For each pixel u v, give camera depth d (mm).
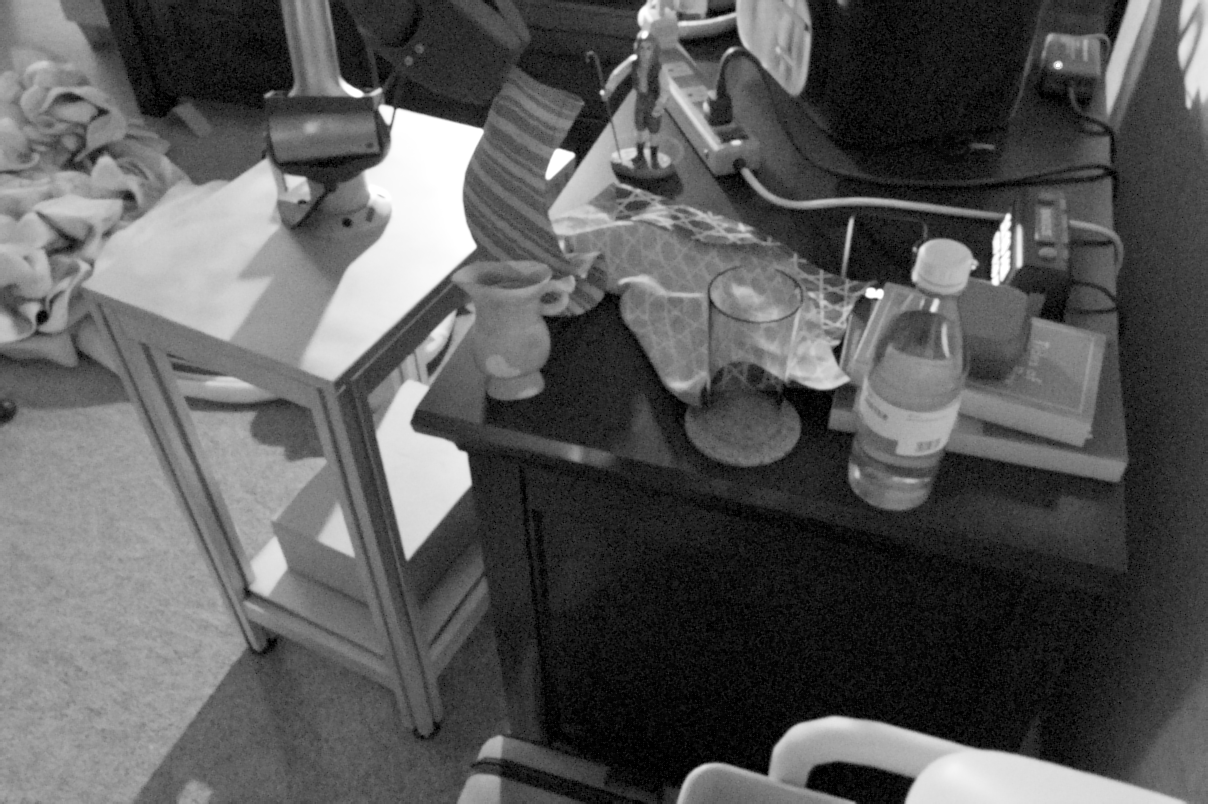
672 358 862
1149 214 1312
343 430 986
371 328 999
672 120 1180
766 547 855
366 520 1078
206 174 2504
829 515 755
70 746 1399
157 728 1418
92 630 1537
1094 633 1142
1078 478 766
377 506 1094
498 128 835
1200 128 1153
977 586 805
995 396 759
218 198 1177
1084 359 787
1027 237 879
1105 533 727
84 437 1840
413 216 1143
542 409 829
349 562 1328
